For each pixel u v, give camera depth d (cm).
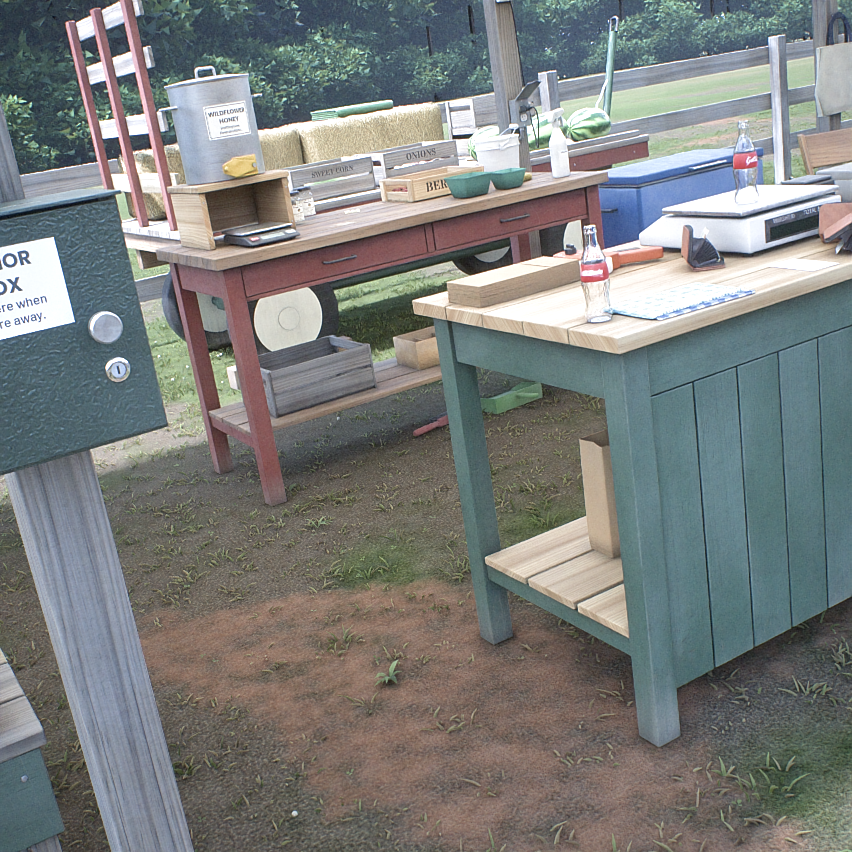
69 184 629.2
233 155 371.9
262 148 596.4
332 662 270.3
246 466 426.5
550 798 208.3
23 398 107.6
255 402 369.4
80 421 110.9
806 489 228.1
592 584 237.0
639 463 200.4
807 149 523.7
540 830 200.1
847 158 526.6
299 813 215.4
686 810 199.3
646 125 839.4
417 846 200.9
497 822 204.0
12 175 117.7
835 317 222.2
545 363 215.6
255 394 368.9
